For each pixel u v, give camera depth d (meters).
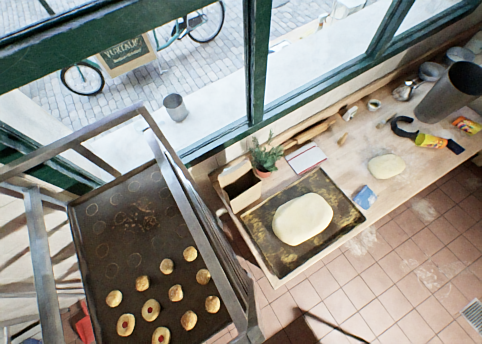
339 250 1.933
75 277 1.474
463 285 1.745
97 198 0.759
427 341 1.621
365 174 1.271
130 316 0.586
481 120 1.351
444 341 1.612
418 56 1.487
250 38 0.707
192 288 0.613
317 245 1.131
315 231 1.121
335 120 1.406
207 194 1.517
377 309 1.729
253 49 0.725
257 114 1.044
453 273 1.785
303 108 1.231
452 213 1.979
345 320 1.718
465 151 1.276
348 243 1.950
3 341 1.365
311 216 1.149
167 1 0.483
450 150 1.287
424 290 1.753
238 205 1.137
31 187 0.627
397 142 1.339
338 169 1.299
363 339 1.658
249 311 0.504
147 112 0.601
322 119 1.436
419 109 1.359
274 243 1.154
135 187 0.764
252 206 1.251
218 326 0.567
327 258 1.915
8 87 0.458
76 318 1.892
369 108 1.444
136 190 0.758
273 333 1.723
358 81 1.325
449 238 1.895
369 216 1.170
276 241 1.157
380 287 1.788
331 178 1.259
